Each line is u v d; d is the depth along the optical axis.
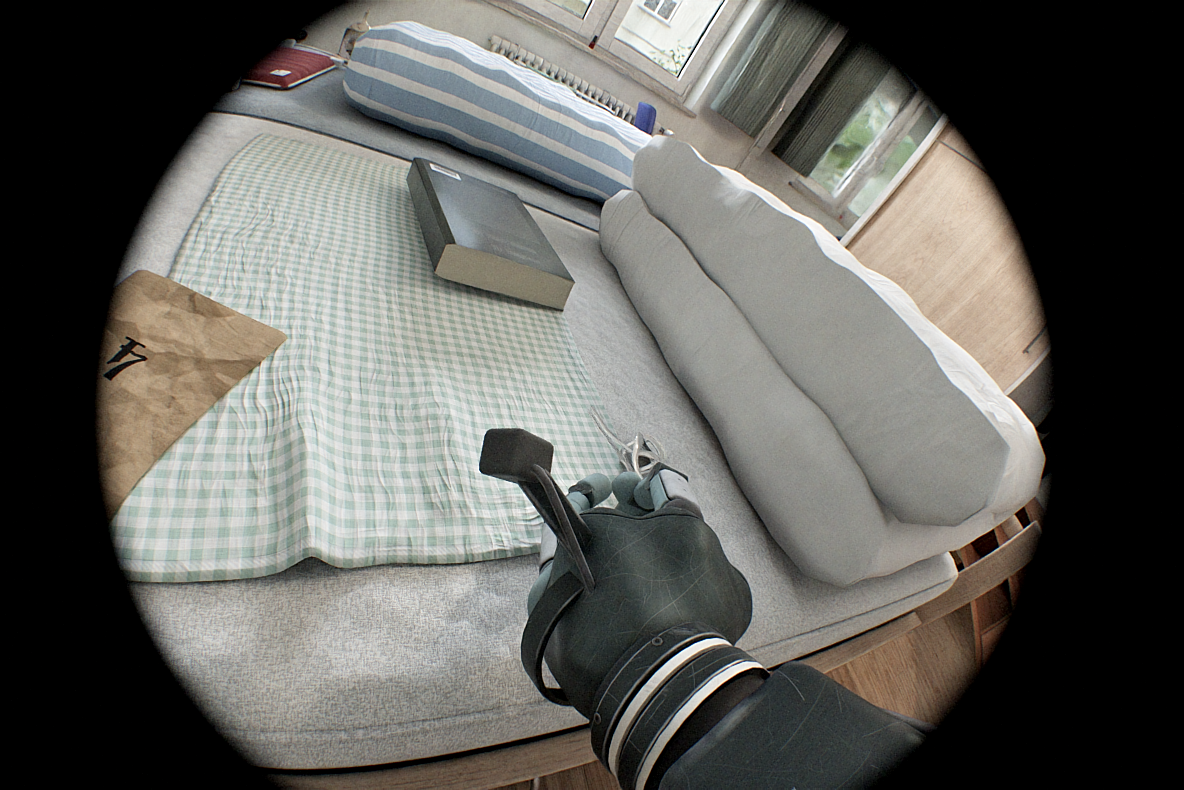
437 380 0.322
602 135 0.776
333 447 0.243
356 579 0.209
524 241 0.480
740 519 0.395
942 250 1.591
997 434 0.246
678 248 0.553
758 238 0.441
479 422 0.320
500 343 0.403
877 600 0.428
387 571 0.219
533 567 0.262
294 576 0.195
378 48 0.578
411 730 0.183
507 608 0.237
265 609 0.179
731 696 0.109
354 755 0.176
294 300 0.314
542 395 0.379
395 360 0.323
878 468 0.316
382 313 0.353
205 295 0.274
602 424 0.356
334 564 0.199
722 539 0.364
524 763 0.290
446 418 0.296
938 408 0.280
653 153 0.631
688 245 0.544
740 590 0.167
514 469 0.144
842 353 0.349
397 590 0.215
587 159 0.786
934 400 0.283
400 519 0.239
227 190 0.365
